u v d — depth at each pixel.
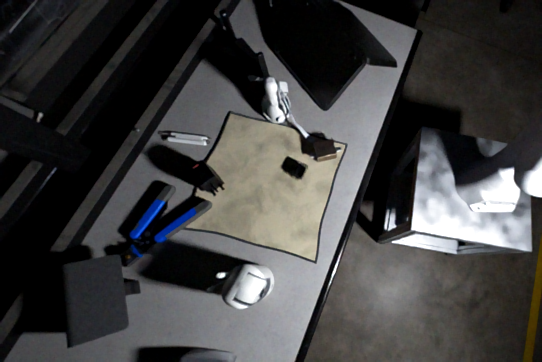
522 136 0.688
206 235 0.634
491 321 1.416
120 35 0.745
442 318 1.392
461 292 1.437
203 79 0.738
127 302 0.580
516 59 1.908
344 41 0.675
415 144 1.057
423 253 1.469
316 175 0.702
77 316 0.498
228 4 0.775
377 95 0.788
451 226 0.905
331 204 0.688
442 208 0.918
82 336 0.493
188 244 0.624
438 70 1.804
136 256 0.590
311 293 0.627
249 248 0.637
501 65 1.878
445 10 1.953
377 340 1.330
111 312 0.527
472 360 1.356
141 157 0.664
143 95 0.853
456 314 1.405
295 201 0.678
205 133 0.699
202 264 0.617
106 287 0.536
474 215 0.925
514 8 2.038
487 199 0.860
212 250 0.627
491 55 1.891
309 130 0.734
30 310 0.543
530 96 1.835
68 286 0.506
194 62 0.728
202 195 0.654
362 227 1.468
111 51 0.729
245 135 0.708
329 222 0.675
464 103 1.758
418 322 1.373
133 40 0.710
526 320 1.438
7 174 0.620
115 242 0.608
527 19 2.023
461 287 1.444
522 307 1.454
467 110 1.747
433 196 0.926
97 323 0.510
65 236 0.571
